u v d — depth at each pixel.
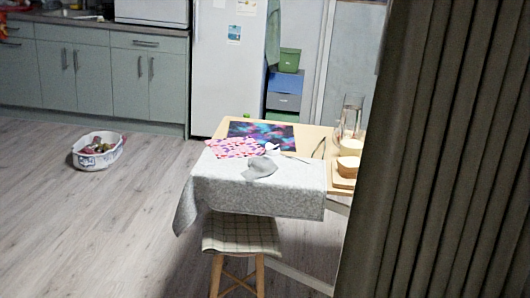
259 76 3.735
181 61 3.766
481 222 1.275
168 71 3.808
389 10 1.101
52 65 3.877
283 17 4.126
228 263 2.563
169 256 2.575
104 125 4.116
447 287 1.349
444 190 1.220
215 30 3.627
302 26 4.141
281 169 1.925
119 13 3.664
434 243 1.284
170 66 3.790
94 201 3.026
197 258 2.580
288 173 1.896
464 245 1.284
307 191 1.805
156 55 3.765
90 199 3.044
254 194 1.830
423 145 1.193
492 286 1.319
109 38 3.749
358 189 1.291
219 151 2.035
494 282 1.313
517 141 1.155
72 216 2.850
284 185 1.808
